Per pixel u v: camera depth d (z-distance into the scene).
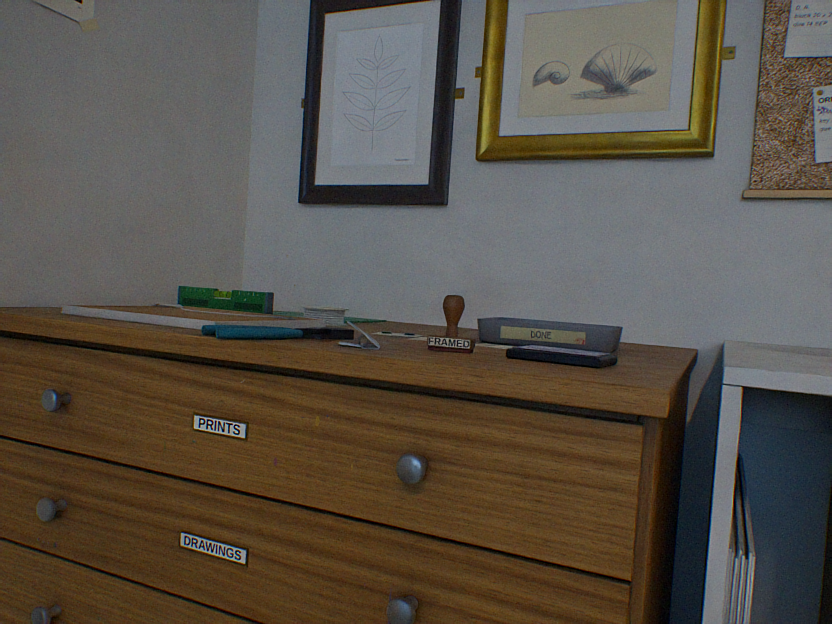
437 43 1.387
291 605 0.764
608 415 0.635
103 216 1.247
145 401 0.855
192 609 0.825
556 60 1.286
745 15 1.163
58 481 0.923
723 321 1.180
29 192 1.113
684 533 1.209
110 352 0.881
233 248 1.581
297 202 1.551
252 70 1.593
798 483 1.134
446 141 1.374
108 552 0.884
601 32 1.251
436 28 1.388
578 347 0.936
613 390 0.594
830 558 1.051
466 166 1.378
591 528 0.624
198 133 1.450
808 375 0.602
